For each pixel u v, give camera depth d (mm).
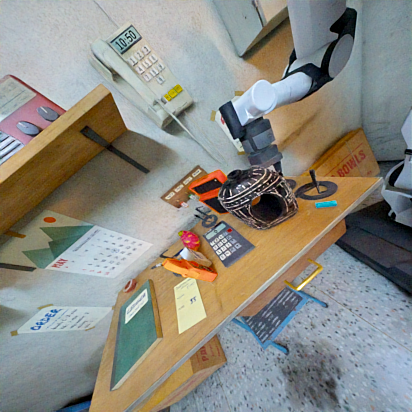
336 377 532
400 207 493
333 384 525
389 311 564
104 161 432
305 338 648
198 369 633
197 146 529
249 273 339
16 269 456
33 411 812
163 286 503
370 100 783
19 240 430
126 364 346
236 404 634
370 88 742
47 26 292
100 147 388
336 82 668
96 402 343
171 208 600
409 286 491
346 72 666
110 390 323
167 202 569
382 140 920
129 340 395
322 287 738
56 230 459
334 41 284
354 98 767
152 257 675
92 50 291
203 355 708
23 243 438
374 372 495
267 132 326
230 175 307
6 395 678
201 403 705
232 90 493
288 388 580
